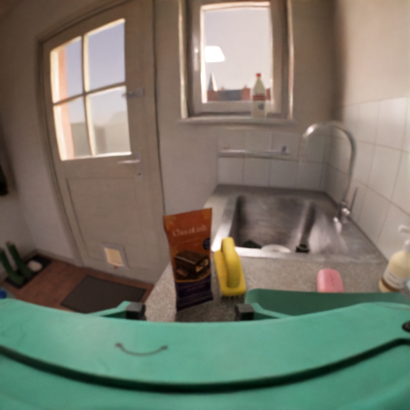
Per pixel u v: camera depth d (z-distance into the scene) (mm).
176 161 1171
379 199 507
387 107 425
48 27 879
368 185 574
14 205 1656
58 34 924
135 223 1450
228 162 1103
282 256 499
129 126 1140
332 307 247
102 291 1529
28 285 1484
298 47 769
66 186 1454
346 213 601
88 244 1687
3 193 1447
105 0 773
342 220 653
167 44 889
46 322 55
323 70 789
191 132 1081
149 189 1292
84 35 917
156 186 1241
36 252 1965
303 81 840
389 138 439
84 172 1355
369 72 486
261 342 57
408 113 339
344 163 768
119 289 1565
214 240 583
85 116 1167
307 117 912
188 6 856
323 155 967
